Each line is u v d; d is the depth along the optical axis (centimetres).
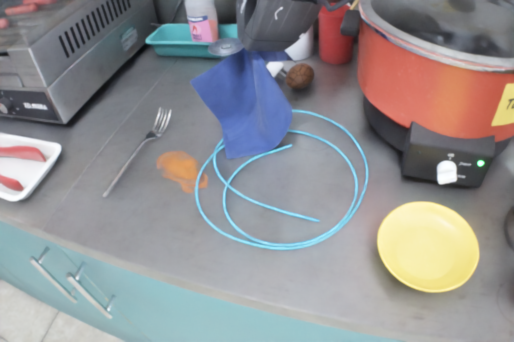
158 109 64.8
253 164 52.9
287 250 42.8
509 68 32.7
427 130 42.0
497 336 31.9
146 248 44.8
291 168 51.6
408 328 34.4
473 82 35.1
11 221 51.2
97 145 59.8
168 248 44.5
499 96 35.6
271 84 49.8
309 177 50.1
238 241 44.3
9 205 52.3
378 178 48.7
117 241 45.9
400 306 36.2
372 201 46.2
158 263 43.1
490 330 32.5
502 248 38.8
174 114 63.1
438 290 34.5
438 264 38.5
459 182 43.8
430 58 35.8
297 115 59.4
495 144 43.1
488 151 39.5
